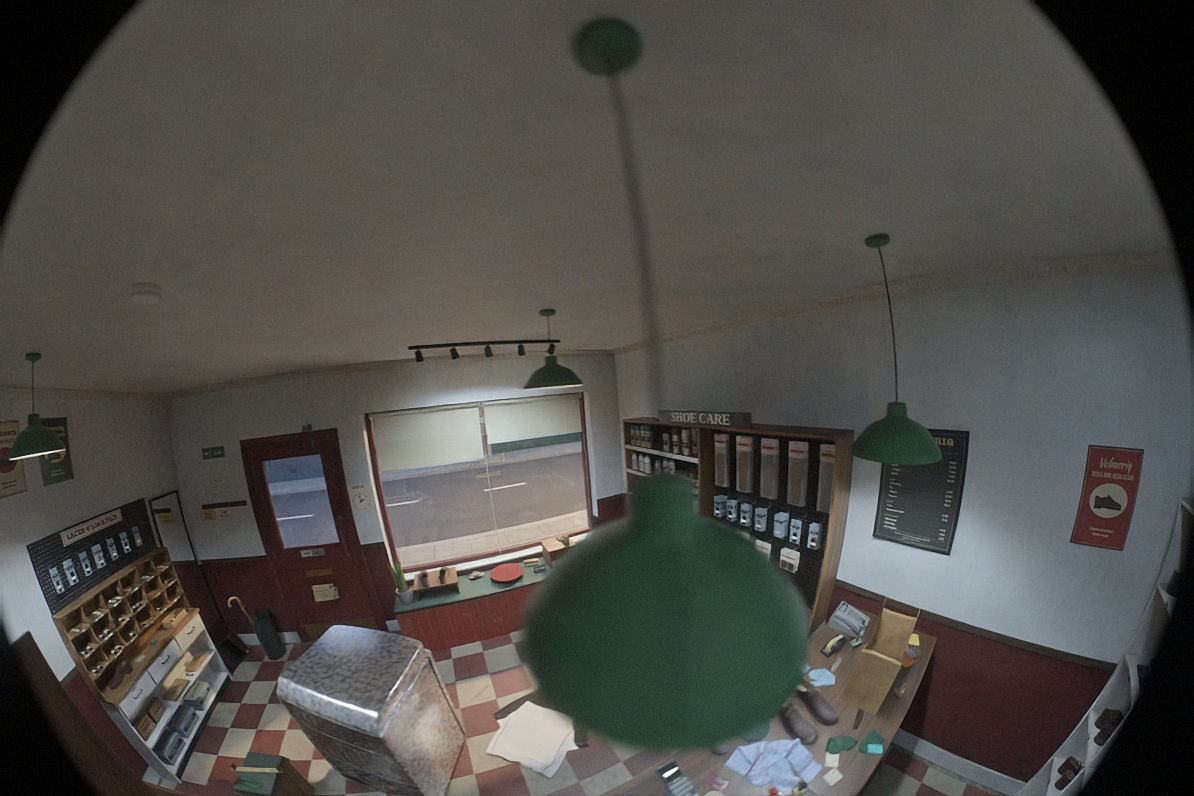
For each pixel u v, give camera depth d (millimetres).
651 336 276
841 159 398
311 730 880
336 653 1206
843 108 272
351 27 135
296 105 206
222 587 1743
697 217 725
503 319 1711
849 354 1347
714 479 2251
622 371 3450
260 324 942
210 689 1014
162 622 886
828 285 1211
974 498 784
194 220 285
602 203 659
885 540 1200
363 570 2460
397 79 238
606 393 3532
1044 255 335
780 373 1771
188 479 1626
